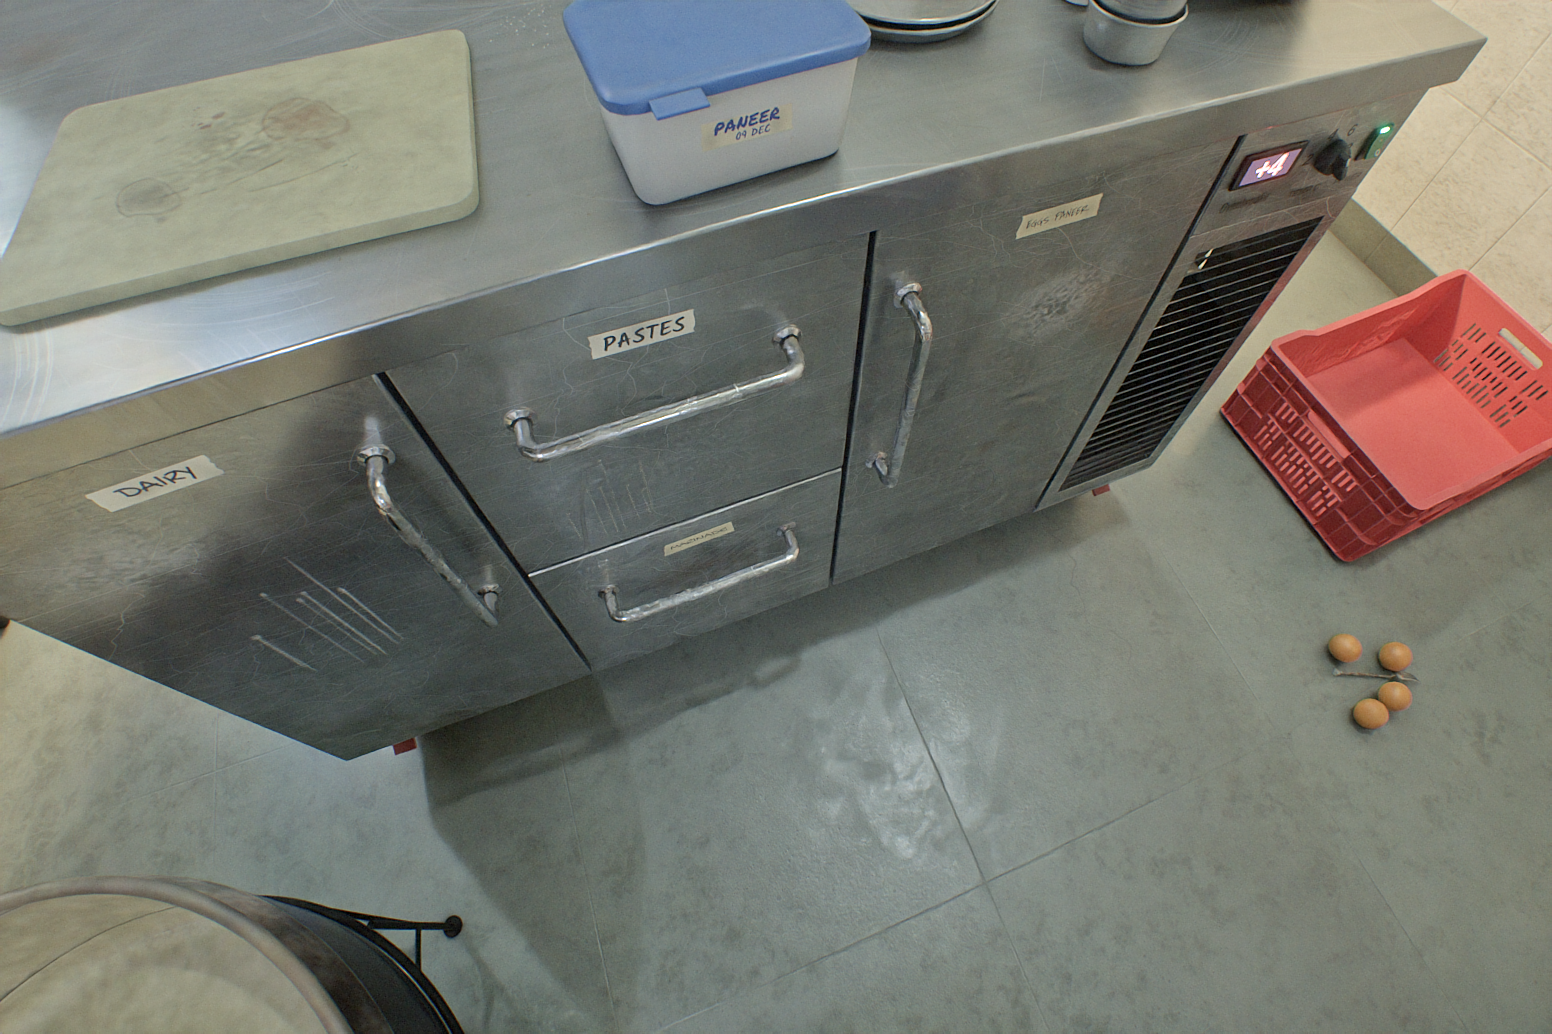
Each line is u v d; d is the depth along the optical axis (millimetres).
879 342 715
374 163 533
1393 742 1189
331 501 608
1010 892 1090
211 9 695
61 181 533
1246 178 709
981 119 574
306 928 701
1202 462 1483
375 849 1126
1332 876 1088
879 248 610
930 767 1187
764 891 1096
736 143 500
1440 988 1006
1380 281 1753
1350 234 1797
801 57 459
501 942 1061
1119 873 1100
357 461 583
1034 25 650
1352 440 1255
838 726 1223
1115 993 1018
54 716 1230
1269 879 1089
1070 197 645
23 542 516
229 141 553
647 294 558
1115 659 1275
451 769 1190
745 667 1277
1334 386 1565
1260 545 1385
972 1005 1016
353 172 528
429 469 622
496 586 809
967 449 975
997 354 812
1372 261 1762
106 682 1263
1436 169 1559
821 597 1342
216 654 720
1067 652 1283
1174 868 1101
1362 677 1248
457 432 600
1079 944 1052
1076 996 1018
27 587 552
